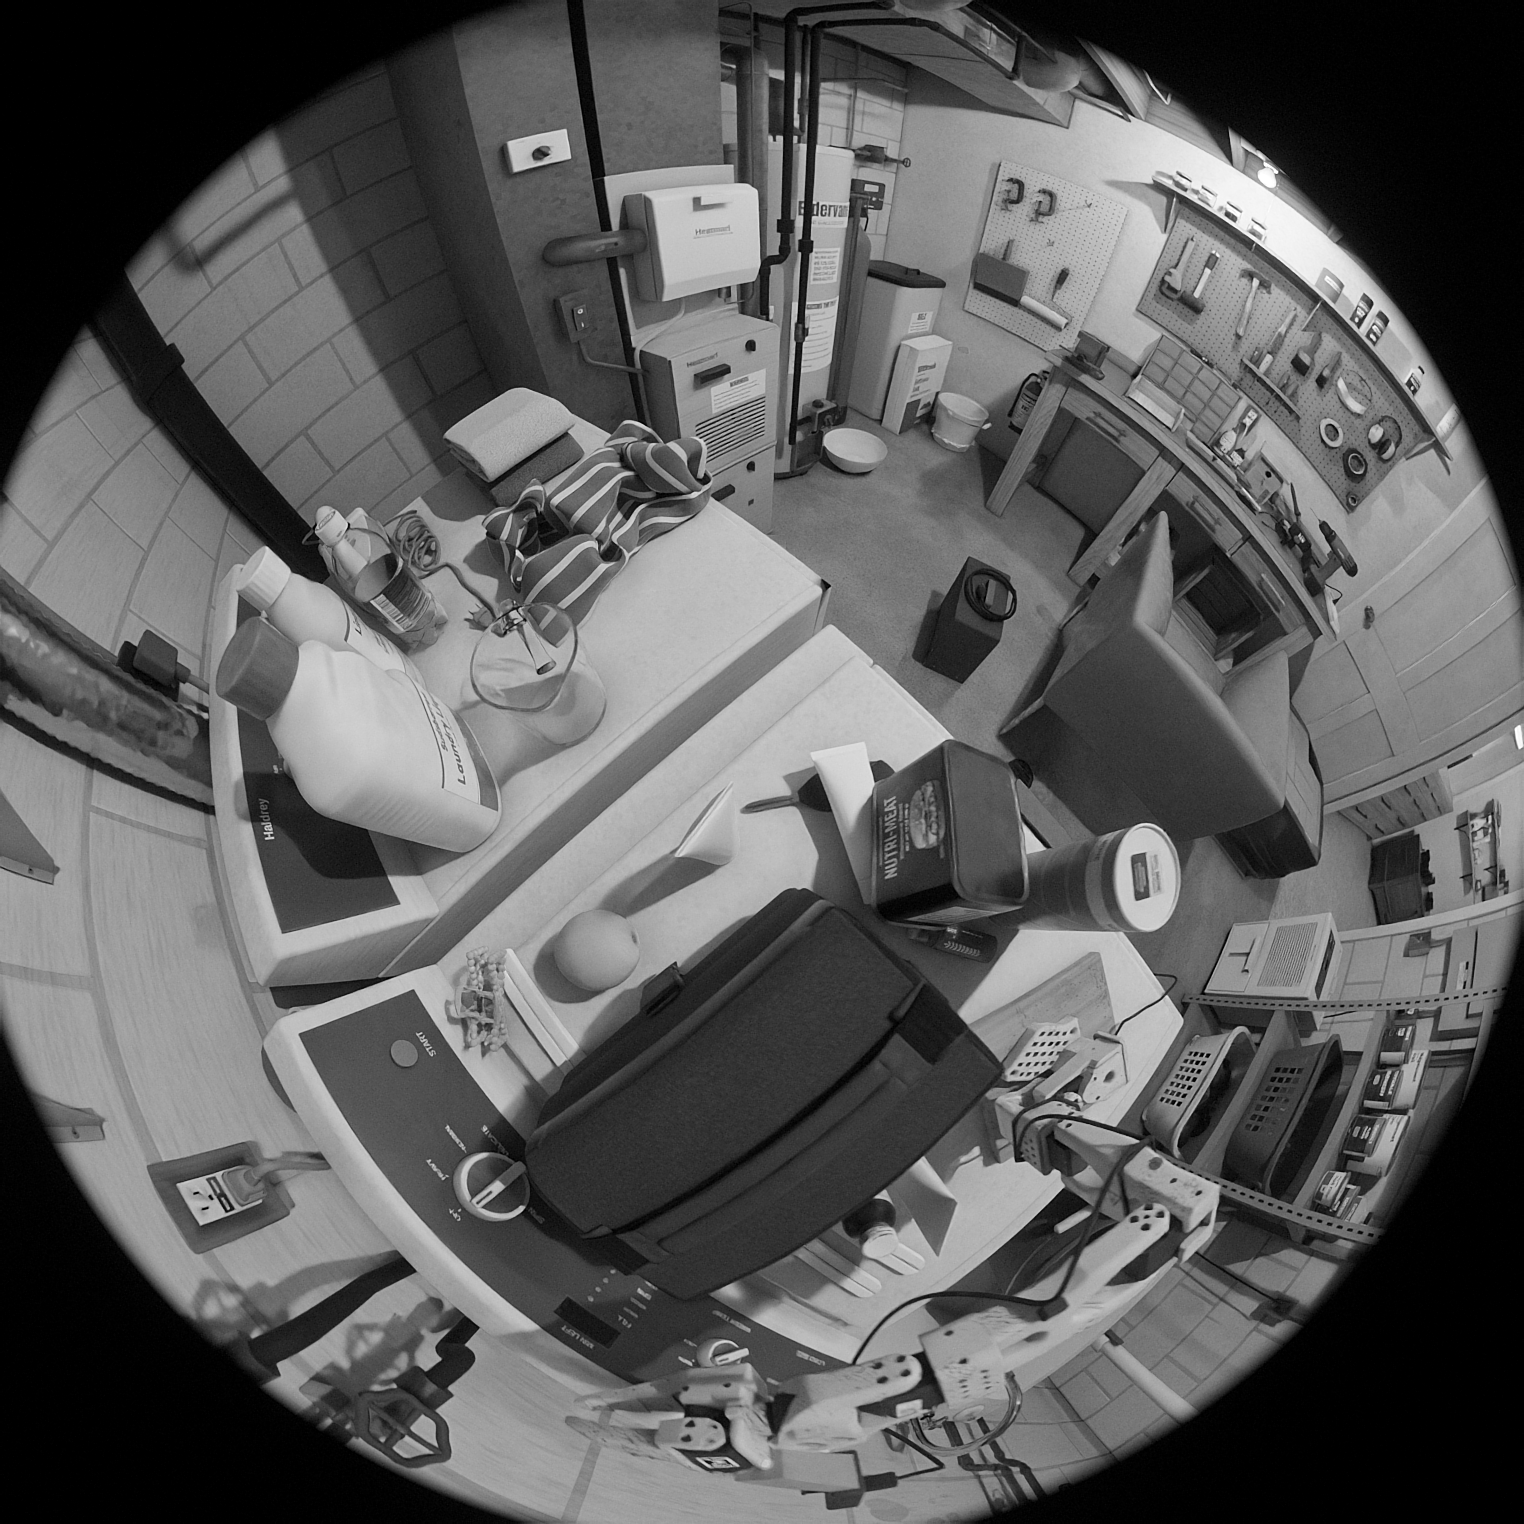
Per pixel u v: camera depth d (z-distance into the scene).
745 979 0.211
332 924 0.269
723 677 0.480
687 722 0.501
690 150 0.356
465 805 0.346
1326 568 0.530
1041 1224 0.390
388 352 0.662
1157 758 0.880
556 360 0.702
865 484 1.786
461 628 0.485
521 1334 0.113
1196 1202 0.062
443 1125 0.238
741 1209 0.145
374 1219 0.139
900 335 1.453
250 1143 0.121
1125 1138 0.136
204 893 0.247
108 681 0.119
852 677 0.430
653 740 0.471
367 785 0.232
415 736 0.290
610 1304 0.175
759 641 0.475
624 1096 0.183
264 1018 0.242
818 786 0.385
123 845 0.142
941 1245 0.163
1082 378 0.913
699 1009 0.216
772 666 0.560
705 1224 0.142
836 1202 0.154
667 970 0.289
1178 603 1.355
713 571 0.500
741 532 0.519
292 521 0.737
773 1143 0.159
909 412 1.813
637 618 0.480
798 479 1.790
